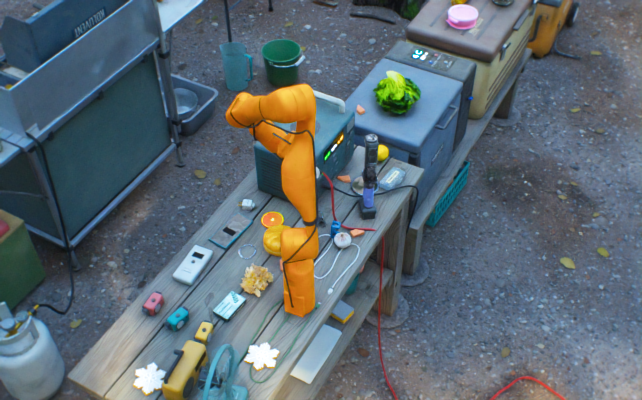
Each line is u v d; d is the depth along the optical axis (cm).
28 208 337.2
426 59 321.0
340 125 261.7
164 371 219.6
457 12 341.8
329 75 450.8
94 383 217.9
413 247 329.8
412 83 301.1
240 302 234.5
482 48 330.1
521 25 347.1
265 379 217.6
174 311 230.8
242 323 231.6
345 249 251.6
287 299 228.9
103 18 309.8
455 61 319.7
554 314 328.9
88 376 219.5
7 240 313.2
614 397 300.9
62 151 316.0
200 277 244.3
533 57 460.4
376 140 237.3
